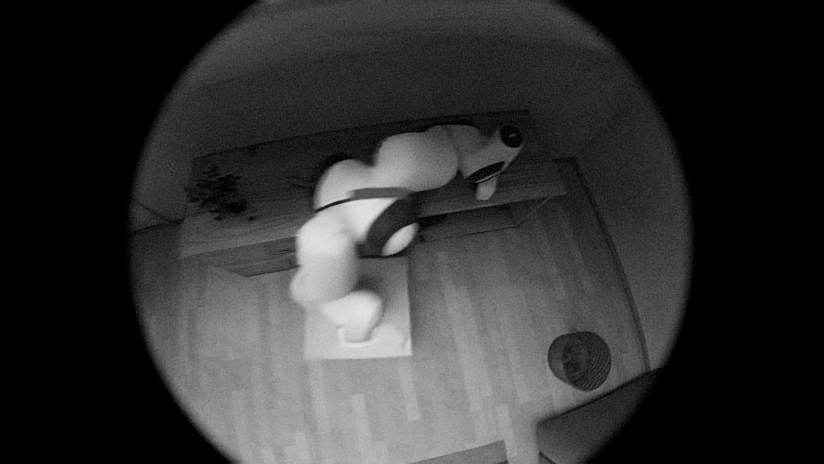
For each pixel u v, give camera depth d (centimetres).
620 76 97.9
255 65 54.3
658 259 116.0
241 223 90.5
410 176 40.8
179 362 117.8
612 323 134.4
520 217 136.3
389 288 99.9
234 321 127.4
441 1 22.0
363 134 105.5
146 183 102.8
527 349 129.0
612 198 141.6
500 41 64.6
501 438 114.3
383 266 102.7
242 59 39.8
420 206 95.5
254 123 92.5
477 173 64.9
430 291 137.2
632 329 133.4
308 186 94.7
